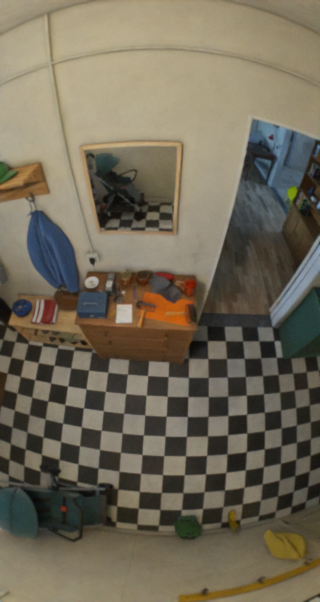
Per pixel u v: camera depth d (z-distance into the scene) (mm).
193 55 521
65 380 2195
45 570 418
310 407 1935
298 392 2049
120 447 1844
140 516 1432
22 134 833
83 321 1584
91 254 1607
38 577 318
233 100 691
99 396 2118
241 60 500
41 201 1236
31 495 1037
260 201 3870
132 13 325
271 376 2178
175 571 629
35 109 723
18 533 606
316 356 2164
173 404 2078
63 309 2097
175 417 2007
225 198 1180
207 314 2600
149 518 1419
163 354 1961
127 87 681
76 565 583
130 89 690
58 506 1132
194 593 351
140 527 1354
